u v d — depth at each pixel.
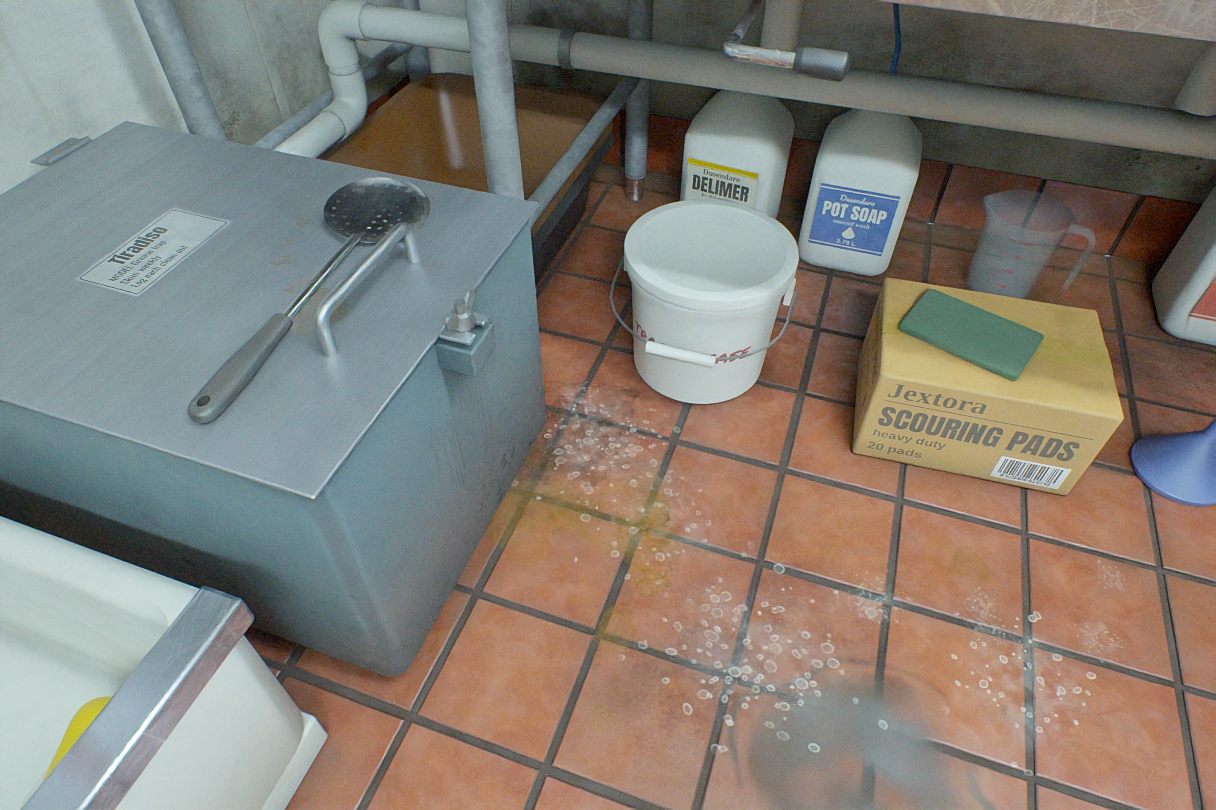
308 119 1.150
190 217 0.776
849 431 1.043
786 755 0.748
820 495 0.968
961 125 1.260
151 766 0.517
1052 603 0.864
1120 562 0.902
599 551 0.910
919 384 0.902
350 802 0.720
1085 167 1.240
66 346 0.642
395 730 0.765
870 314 1.215
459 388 0.731
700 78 0.945
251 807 0.649
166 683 0.521
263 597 0.734
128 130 0.904
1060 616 0.853
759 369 1.086
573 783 0.734
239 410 0.591
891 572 0.895
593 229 1.377
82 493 0.702
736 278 0.947
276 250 0.737
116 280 0.704
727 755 0.750
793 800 0.720
